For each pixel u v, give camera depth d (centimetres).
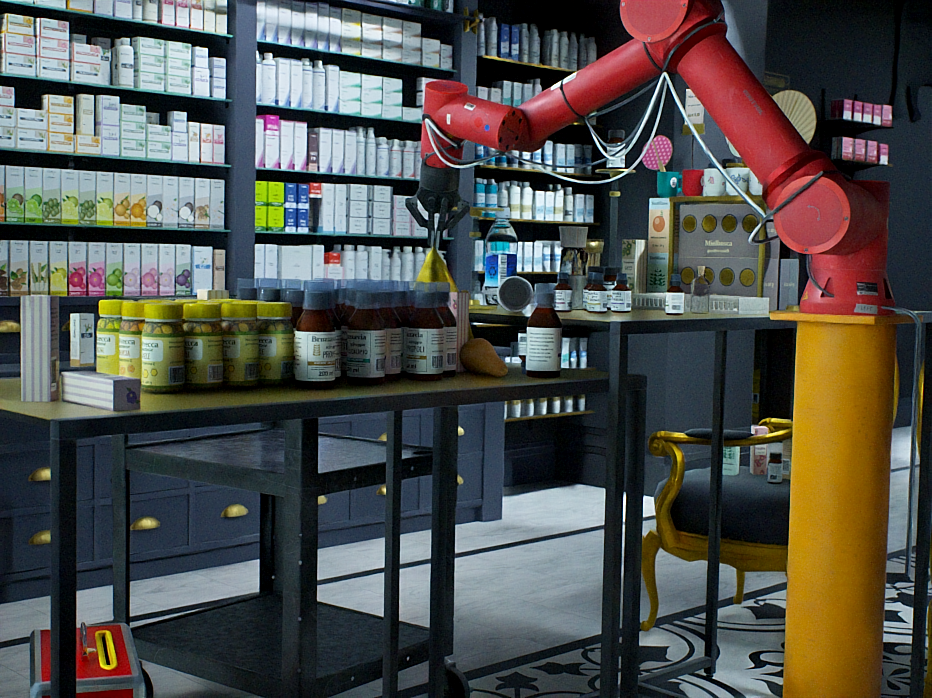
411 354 229.2
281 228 531.0
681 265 307.5
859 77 891.0
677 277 266.5
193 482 478.4
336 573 484.7
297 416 192.9
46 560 441.3
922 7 944.0
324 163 543.7
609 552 240.8
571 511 613.2
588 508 621.5
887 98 918.6
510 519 591.4
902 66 923.4
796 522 213.9
